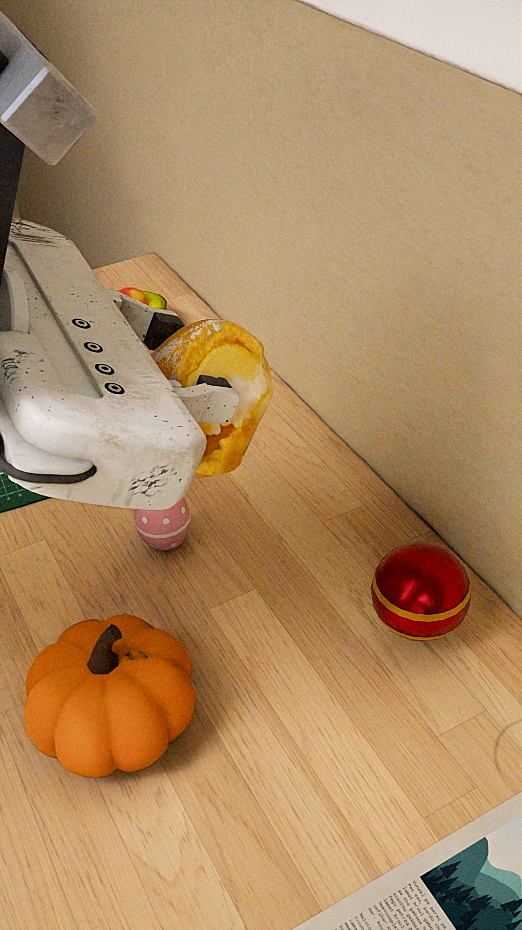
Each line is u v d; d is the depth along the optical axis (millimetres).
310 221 758
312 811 558
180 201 1004
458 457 679
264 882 525
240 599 691
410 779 573
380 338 721
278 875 528
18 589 704
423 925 504
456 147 561
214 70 821
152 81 959
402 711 611
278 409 874
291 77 707
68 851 542
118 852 541
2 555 733
